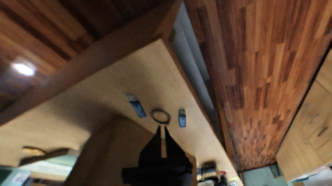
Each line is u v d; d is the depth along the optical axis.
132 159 0.192
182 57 0.399
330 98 0.909
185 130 0.270
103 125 0.211
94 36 0.599
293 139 1.723
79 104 0.166
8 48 0.571
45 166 0.270
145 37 0.150
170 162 0.130
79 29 0.565
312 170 1.433
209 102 0.603
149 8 0.550
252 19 0.651
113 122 0.185
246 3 0.590
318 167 1.293
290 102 1.347
